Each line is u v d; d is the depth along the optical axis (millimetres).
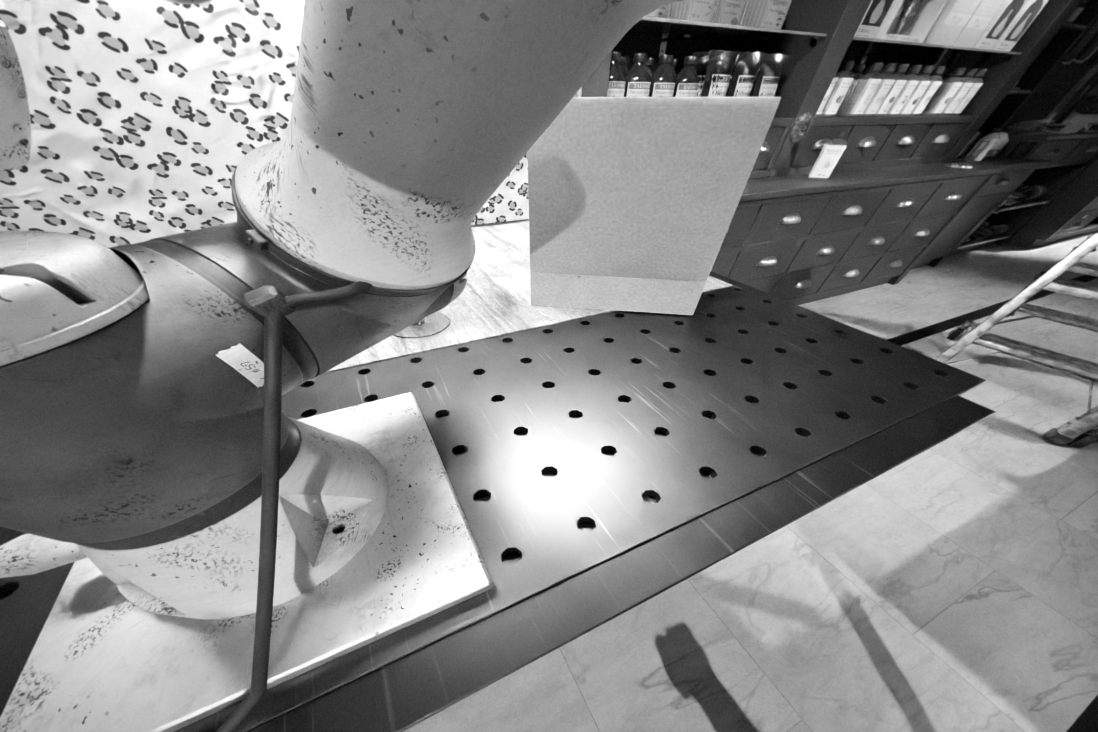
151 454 118
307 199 118
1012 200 2517
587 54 83
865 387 353
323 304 150
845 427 309
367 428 288
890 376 368
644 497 265
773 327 449
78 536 125
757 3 1063
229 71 516
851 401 336
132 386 108
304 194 118
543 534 232
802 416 320
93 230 580
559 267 447
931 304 2019
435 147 96
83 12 437
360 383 358
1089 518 970
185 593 158
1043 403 1346
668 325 453
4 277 85
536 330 443
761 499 255
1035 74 1865
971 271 2425
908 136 1608
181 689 159
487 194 127
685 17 991
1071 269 1262
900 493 1032
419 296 164
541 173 367
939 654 729
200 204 609
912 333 1761
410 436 281
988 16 1337
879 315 1912
